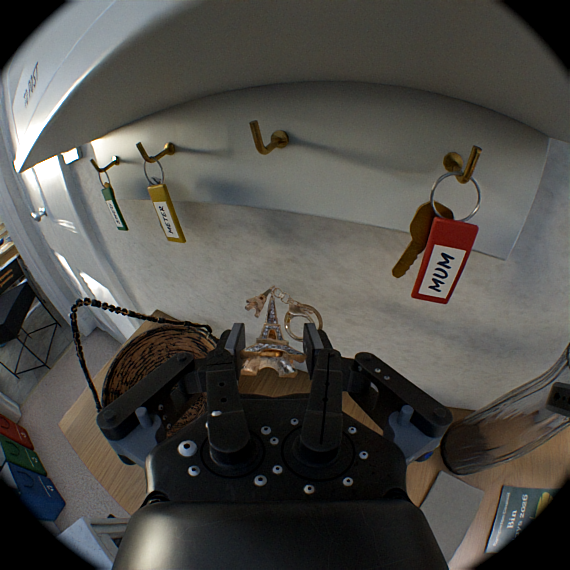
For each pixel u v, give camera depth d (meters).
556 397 0.062
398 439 0.060
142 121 0.142
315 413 0.062
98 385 0.262
